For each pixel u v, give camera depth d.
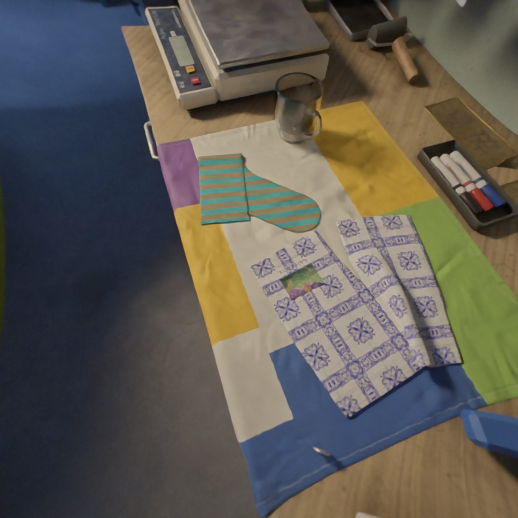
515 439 0.337
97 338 1.180
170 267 1.325
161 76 0.663
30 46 1.932
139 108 1.779
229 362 0.396
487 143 0.597
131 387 1.106
